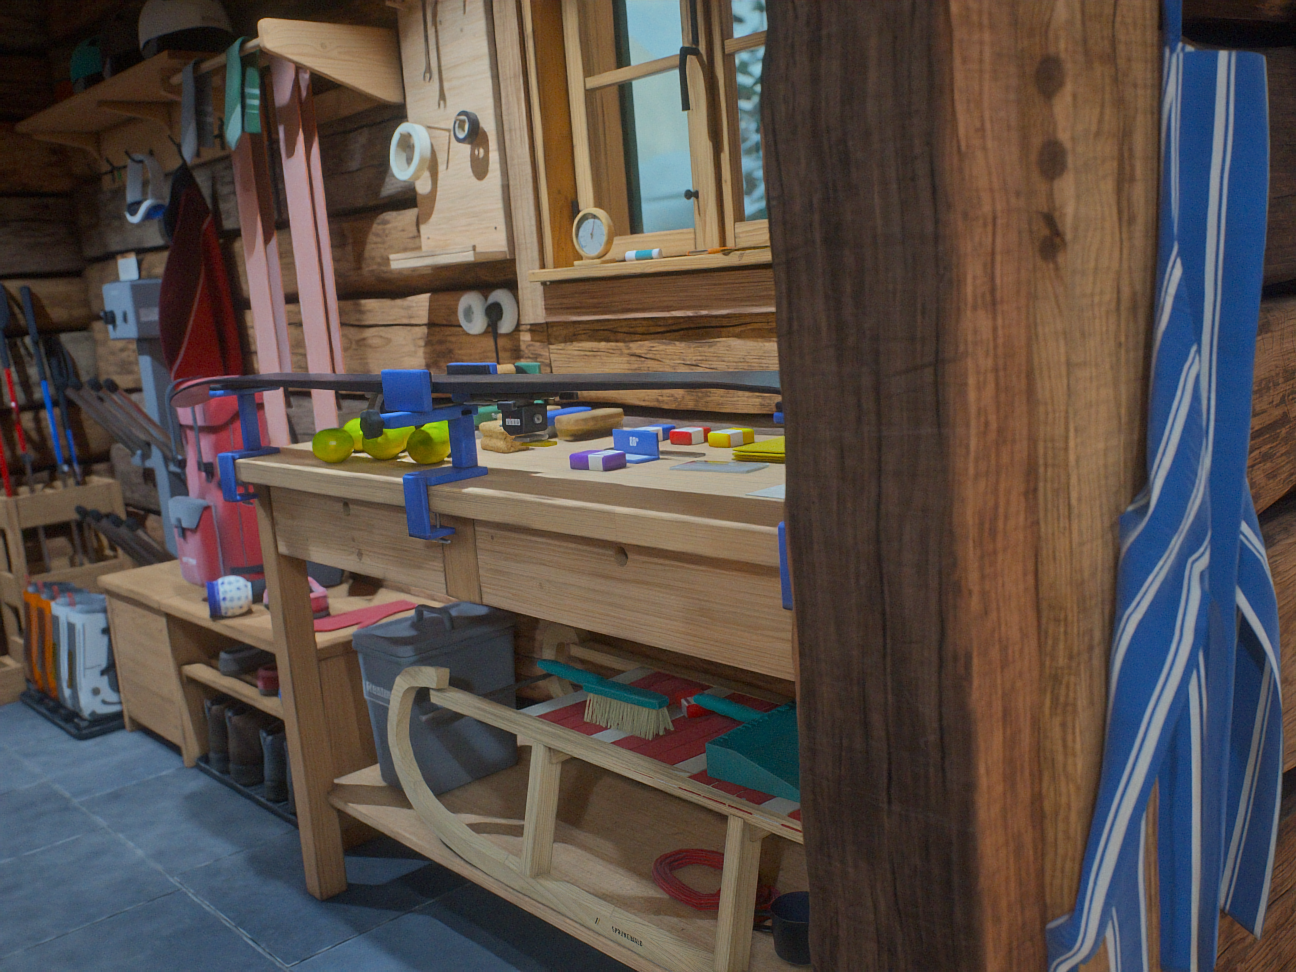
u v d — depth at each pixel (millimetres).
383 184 2701
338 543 2093
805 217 1010
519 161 2303
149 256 3793
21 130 3666
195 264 3265
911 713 1007
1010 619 983
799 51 981
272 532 2271
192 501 2894
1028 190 949
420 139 2451
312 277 2596
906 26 909
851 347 998
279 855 2613
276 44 2381
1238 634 1177
